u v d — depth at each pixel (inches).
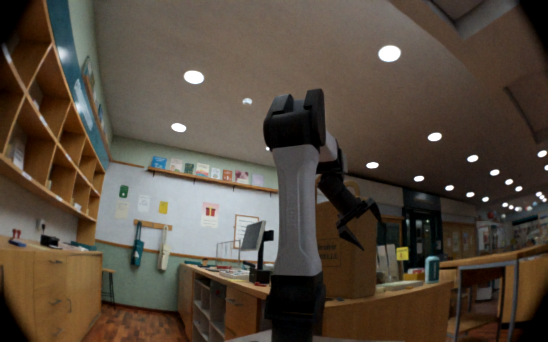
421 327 29.12
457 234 266.70
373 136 151.00
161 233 158.59
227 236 177.08
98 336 73.31
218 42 87.81
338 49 88.59
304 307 14.02
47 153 48.39
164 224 160.42
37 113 36.92
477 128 126.65
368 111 126.32
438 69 89.17
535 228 335.66
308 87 112.27
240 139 164.45
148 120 142.80
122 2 64.67
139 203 157.40
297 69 101.37
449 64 84.79
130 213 153.07
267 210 195.22
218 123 146.01
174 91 116.75
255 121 142.83
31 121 39.20
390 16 70.01
